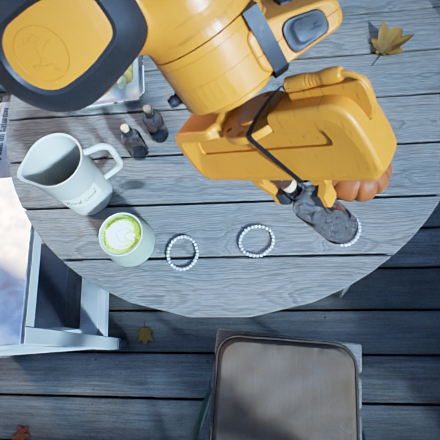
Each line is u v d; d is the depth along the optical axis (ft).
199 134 1.154
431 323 4.326
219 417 2.776
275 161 1.080
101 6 0.748
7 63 0.805
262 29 0.848
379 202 2.417
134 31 0.795
